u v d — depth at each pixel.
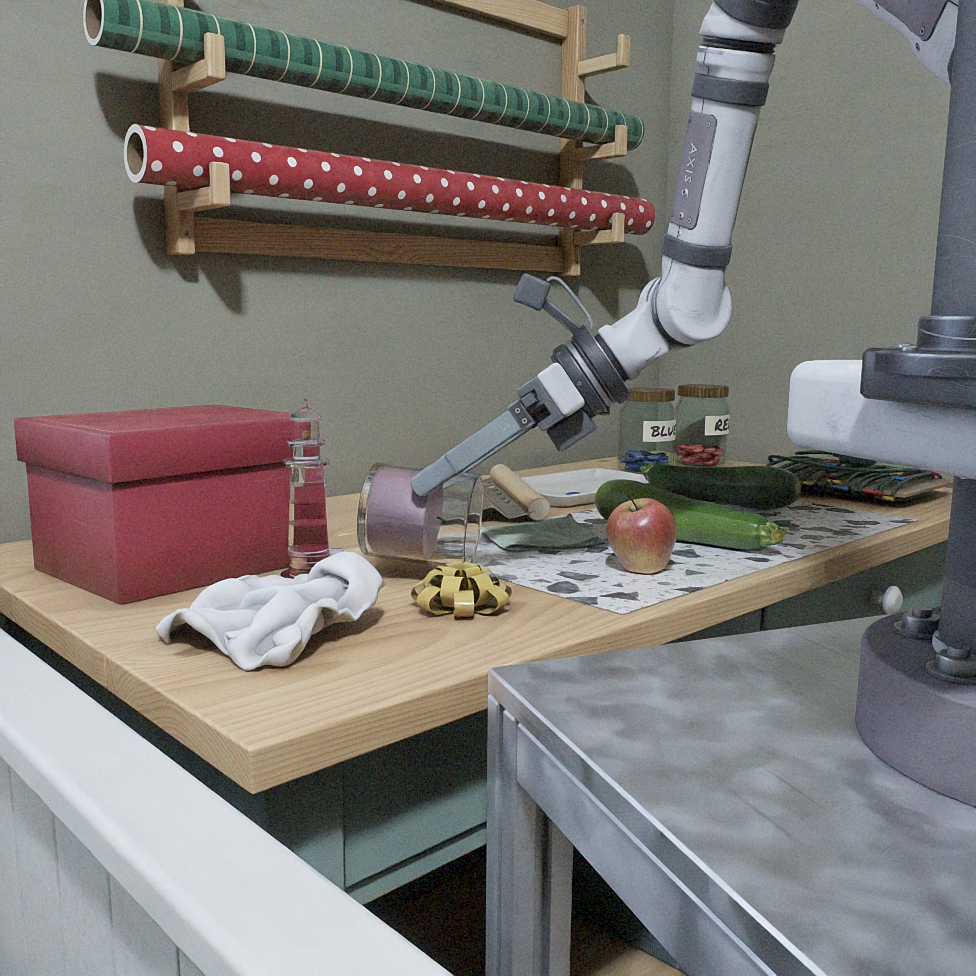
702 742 0.462
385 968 0.320
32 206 0.903
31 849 0.559
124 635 0.653
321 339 1.141
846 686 0.535
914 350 0.343
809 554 0.891
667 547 0.800
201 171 0.912
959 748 0.404
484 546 0.911
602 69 1.295
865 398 0.391
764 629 0.894
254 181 0.952
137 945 0.446
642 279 1.536
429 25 1.185
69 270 0.934
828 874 0.352
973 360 0.318
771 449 1.461
